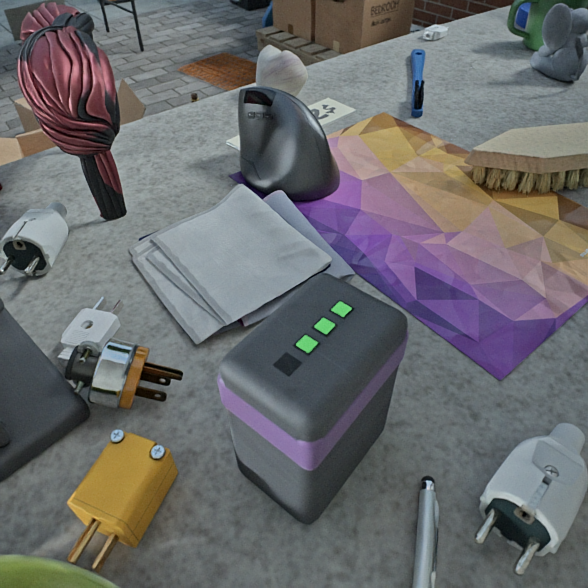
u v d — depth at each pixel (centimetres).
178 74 273.8
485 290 34.2
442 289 34.3
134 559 22.0
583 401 27.7
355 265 36.3
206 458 25.6
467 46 70.7
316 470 18.8
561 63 59.2
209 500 24.0
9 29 348.6
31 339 29.9
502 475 21.7
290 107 40.7
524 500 20.0
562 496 20.3
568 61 58.7
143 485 21.7
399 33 261.0
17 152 159.8
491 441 26.1
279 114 41.2
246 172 44.1
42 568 19.2
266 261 34.8
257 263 34.7
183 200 43.0
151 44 311.5
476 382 28.8
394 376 22.2
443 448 25.8
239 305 31.5
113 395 25.4
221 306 31.7
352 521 23.2
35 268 35.3
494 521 21.0
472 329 31.6
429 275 35.4
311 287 21.2
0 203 43.0
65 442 26.3
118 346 26.2
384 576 21.4
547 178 42.0
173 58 292.6
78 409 26.2
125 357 25.8
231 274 33.9
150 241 37.9
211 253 35.6
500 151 41.4
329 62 66.4
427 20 315.8
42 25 37.1
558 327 31.6
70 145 33.7
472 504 23.7
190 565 21.8
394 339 19.6
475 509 23.5
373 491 24.2
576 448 23.2
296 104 40.7
